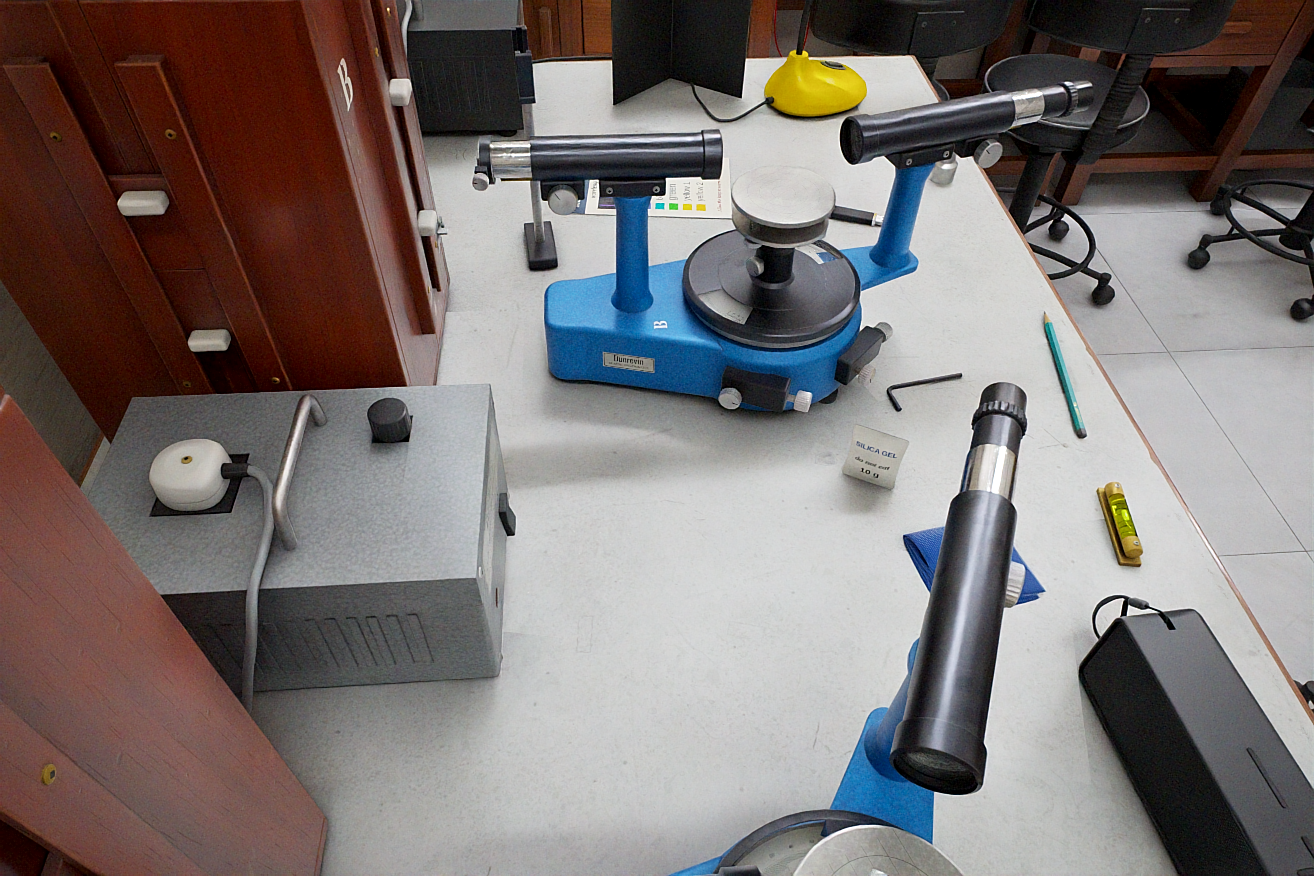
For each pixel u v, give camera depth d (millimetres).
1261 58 2307
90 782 274
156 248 553
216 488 528
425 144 1080
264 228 555
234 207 543
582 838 536
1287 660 1610
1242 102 2429
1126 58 1711
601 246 945
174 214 536
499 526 624
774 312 731
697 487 723
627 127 1117
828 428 771
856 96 1145
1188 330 2232
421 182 700
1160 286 2352
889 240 776
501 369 813
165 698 344
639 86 1171
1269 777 490
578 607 645
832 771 567
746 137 1105
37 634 268
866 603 652
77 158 500
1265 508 1848
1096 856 535
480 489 545
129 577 321
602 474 731
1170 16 1634
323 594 503
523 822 542
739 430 767
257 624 521
